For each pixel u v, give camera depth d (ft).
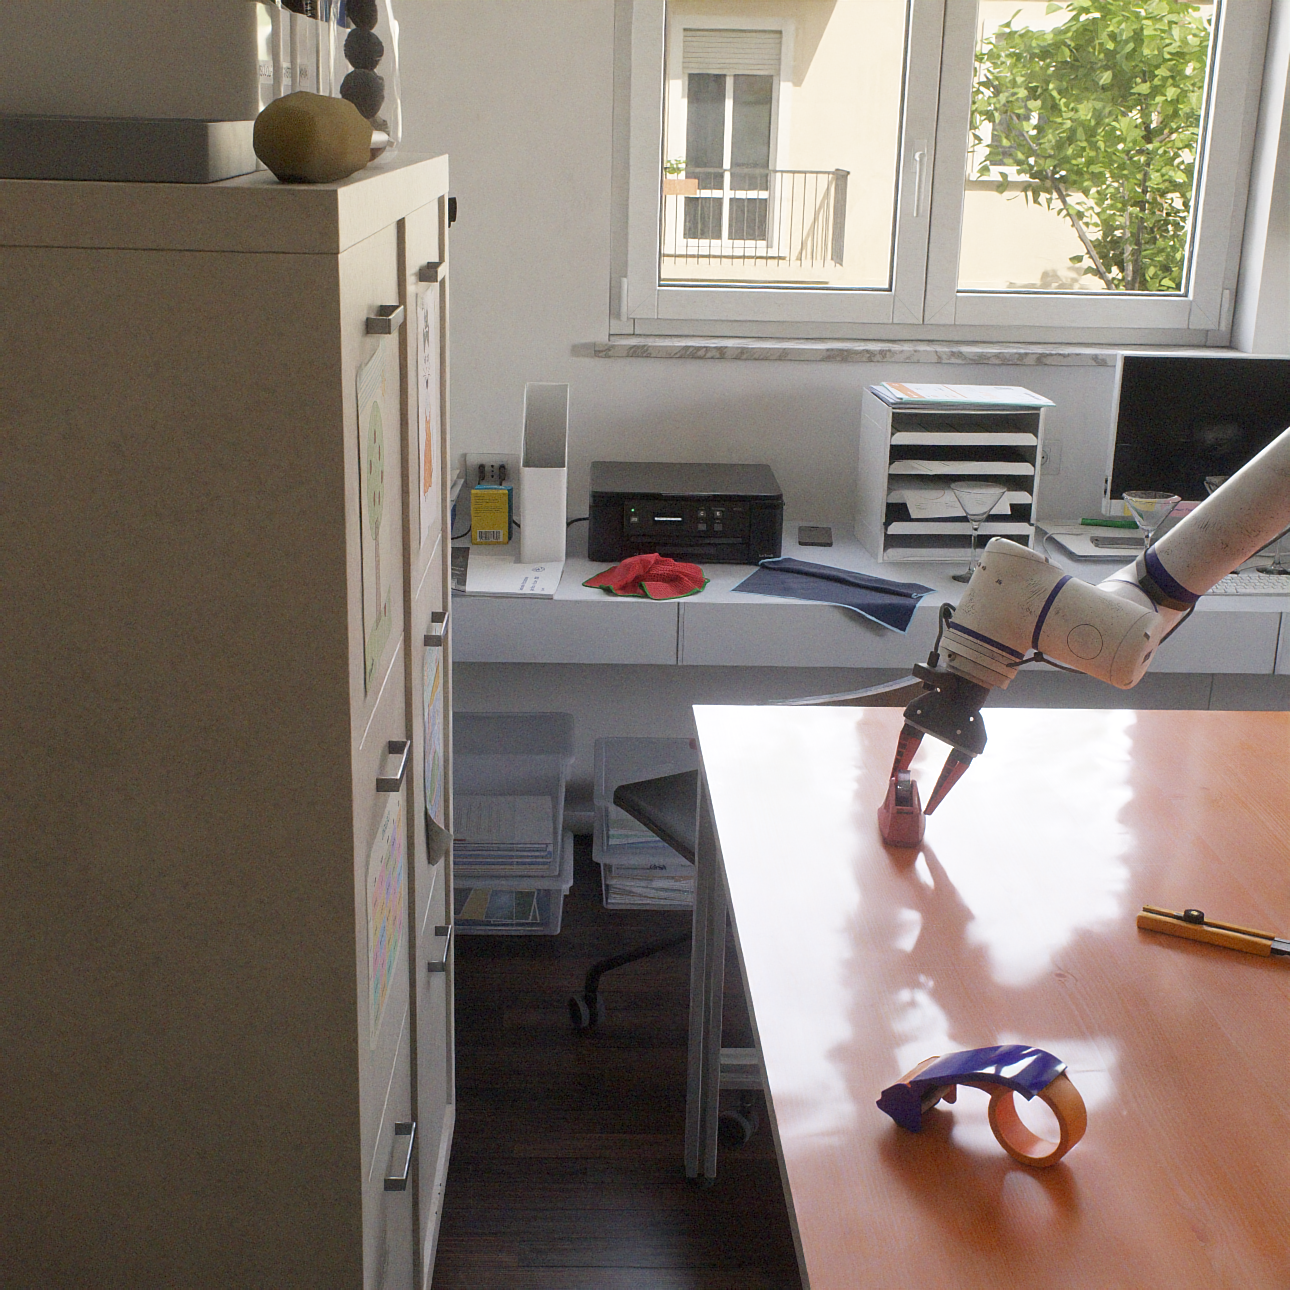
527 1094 10.064
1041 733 8.379
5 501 4.649
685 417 12.758
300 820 4.926
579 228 12.360
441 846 7.558
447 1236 8.795
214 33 5.179
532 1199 9.104
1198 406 12.172
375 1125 5.812
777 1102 5.212
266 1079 5.155
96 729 4.836
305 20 5.933
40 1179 5.233
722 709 8.605
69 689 4.801
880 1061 5.451
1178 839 7.187
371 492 5.383
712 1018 8.944
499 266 12.422
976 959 6.123
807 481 12.912
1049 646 7.023
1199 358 12.078
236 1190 5.259
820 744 8.162
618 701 13.368
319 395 4.587
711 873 8.752
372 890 5.593
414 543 6.495
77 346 4.538
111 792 4.889
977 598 7.112
